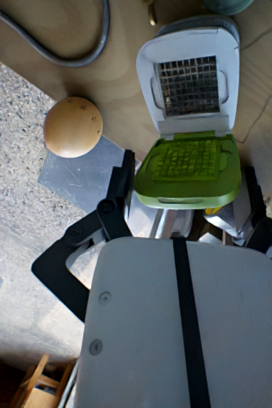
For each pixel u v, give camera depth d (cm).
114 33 26.2
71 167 157.1
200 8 23.6
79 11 25.6
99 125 29.7
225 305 11.9
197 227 157.3
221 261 13.3
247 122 29.3
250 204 16.6
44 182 169.8
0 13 26.2
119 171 17.3
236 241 47.4
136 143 33.8
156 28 25.2
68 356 403.9
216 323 11.3
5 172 171.4
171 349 10.5
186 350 10.1
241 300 12.2
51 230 202.4
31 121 142.1
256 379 10.5
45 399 359.9
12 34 28.2
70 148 27.2
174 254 13.1
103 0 24.0
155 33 25.5
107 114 32.0
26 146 154.0
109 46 27.1
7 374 508.0
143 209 168.0
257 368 10.7
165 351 10.4
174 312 11.3
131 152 17.3
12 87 131.4
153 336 10.7
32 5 26.0
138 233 184.2
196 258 13.2
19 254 235.1
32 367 473.1
